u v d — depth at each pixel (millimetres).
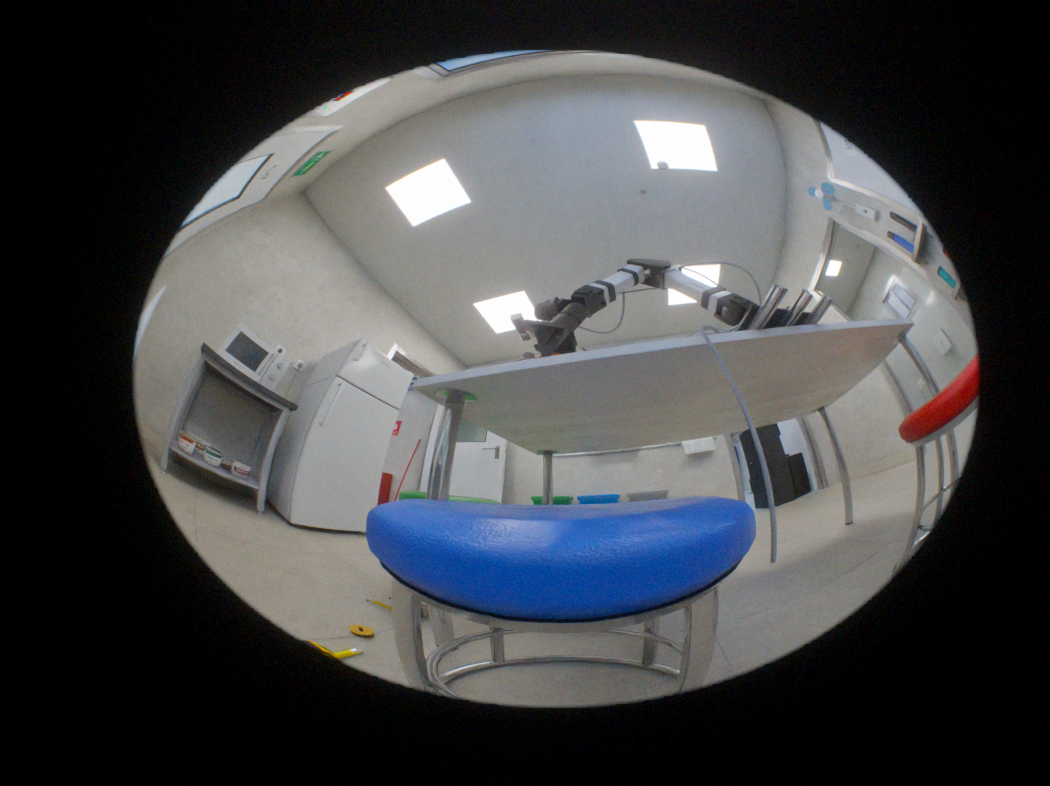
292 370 1124
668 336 2922
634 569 56
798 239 1157
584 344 3159
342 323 1613
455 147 810
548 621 54
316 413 872
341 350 1265
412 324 2554
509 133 744
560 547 68
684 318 2653
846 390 531
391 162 790
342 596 160
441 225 1544
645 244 1781
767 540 601
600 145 870
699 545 65
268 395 667
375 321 2006
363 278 1811
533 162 1046
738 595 233
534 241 1794
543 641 169
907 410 439
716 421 691
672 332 2901
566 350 530
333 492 789
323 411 911
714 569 56
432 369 2813
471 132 683
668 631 159
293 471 656
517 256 1940
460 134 684
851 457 1024
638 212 1473
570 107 481
